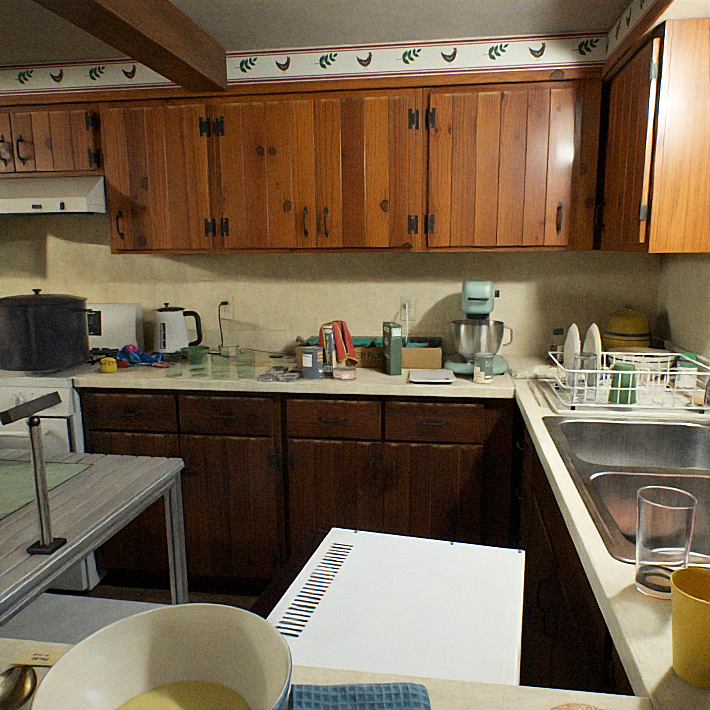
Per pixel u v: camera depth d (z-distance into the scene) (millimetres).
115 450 2416
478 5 1928
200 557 2447
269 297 2852
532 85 2245
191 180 2474
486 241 2350
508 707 658
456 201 2340
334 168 2384
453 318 2746
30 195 2483
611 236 2092
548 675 1474
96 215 2887
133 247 2562
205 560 2446
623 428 1699
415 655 893
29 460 2000
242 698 634
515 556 1173
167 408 2350
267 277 2836
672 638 709
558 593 1363
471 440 2198
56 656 744
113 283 2952
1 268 3023
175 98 2443
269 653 641
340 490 2308
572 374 1896
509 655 891
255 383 2251
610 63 2042
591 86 2217
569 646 1231
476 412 2177
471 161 2306
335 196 2403
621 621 806
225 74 2327
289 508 2372
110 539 2493
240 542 2409
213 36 2191
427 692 664
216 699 634
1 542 1442
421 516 2279
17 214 2802
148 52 1879
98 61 2428
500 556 1173
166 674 662
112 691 630
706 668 674
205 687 651
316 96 2363
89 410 2400
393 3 1906
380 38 2228
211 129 2444
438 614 991
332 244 2439
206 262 2865
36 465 1363
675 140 1694
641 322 2427
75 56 2406
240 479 2359
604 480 1323
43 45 2272
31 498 1688
